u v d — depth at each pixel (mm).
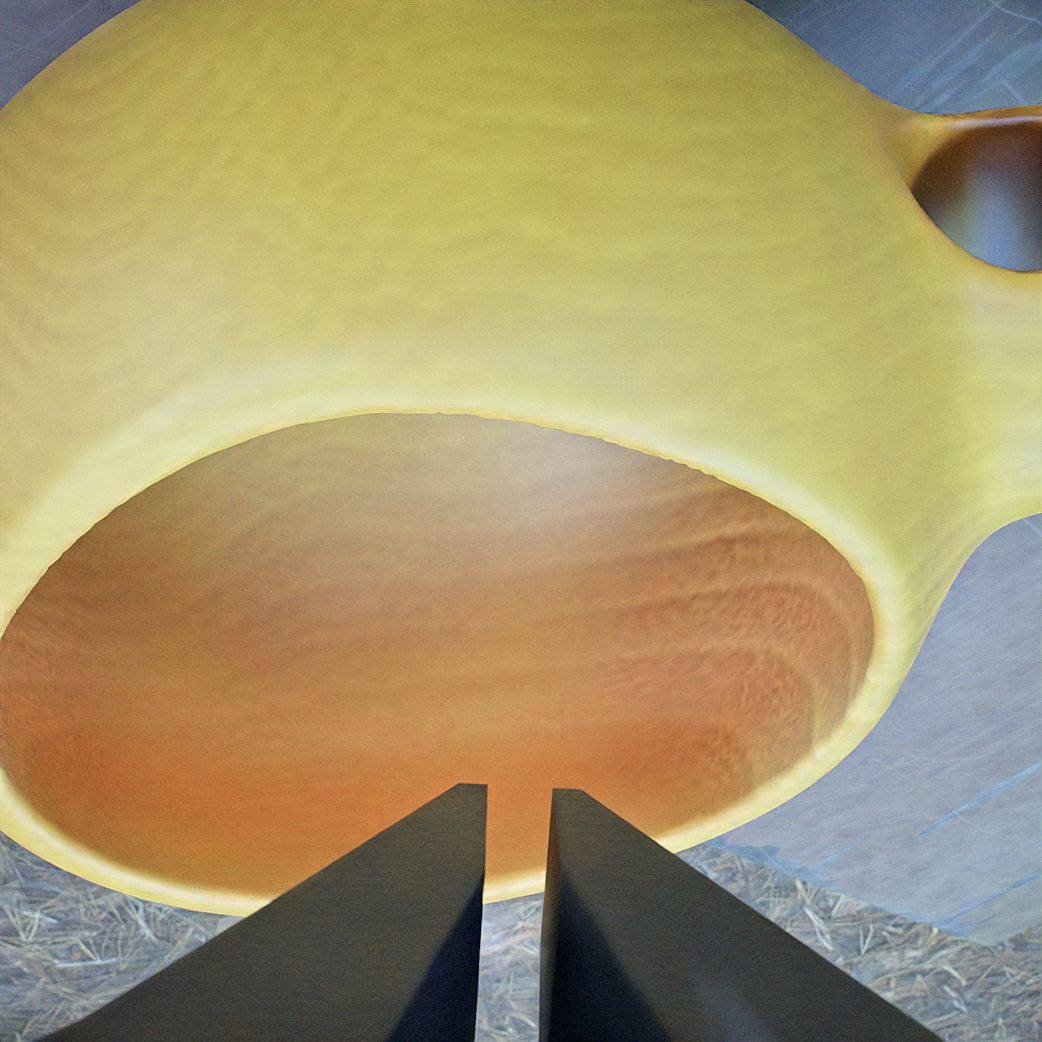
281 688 188
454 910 72
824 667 164
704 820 165
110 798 165
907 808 314
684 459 120
